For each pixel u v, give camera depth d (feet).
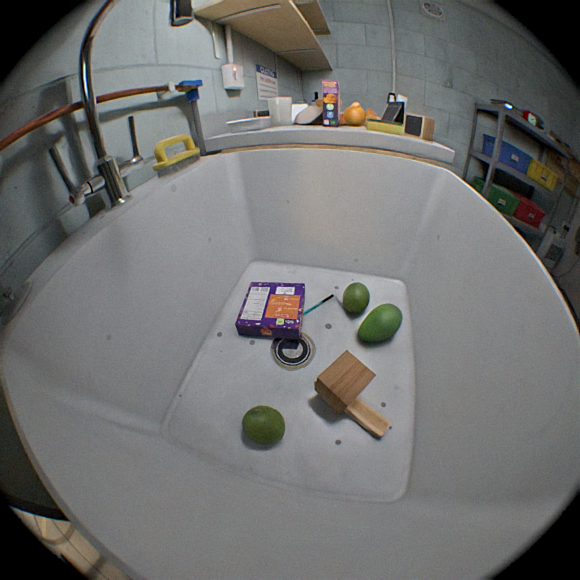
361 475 0.790
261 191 1.559
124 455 0.400
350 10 1.840
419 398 0.987
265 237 1.843
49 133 0.367
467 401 0.583
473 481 0.331
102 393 0.643
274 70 2.347
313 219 1.611
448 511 0.321
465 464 0.420
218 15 0.740
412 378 1.136
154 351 0.980
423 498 0.510
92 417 0.514
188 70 1.019
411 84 3.034
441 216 1.120
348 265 1.804
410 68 2.709
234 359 1.335
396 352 1.285
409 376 1.154
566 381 0.165
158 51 0.666
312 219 1.613
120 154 0.867
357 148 1.279
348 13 1.935
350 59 3.028
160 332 1.023
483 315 0.632
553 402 0.186
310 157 1.293
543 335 0.299
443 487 0.452
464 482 0.367
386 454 0.849
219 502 0.398
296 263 1.944
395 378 1.160
